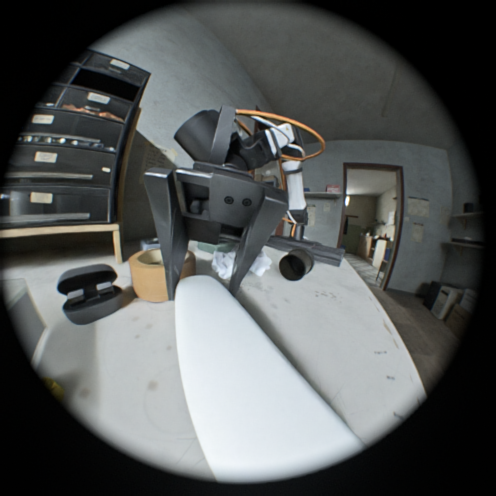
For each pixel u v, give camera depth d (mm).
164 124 385
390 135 766
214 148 115
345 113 864
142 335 71
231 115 109
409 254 902
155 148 395
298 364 62
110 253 228
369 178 2193
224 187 79
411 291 826
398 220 1026
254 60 512
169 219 80
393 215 1942
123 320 77
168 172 63
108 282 88
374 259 2277
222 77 503
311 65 441
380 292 1128
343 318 106
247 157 161
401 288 956
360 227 3657
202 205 114
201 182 83
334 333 87
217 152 119
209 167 79
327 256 322
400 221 988
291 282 207
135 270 109
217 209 98
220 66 446
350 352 61
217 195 86
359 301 132
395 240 1078
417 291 749
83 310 51
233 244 388
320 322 106
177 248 102
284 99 970
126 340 60
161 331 82
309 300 150
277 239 481
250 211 97
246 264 98
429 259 648
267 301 149
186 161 535
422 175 619
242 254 96
